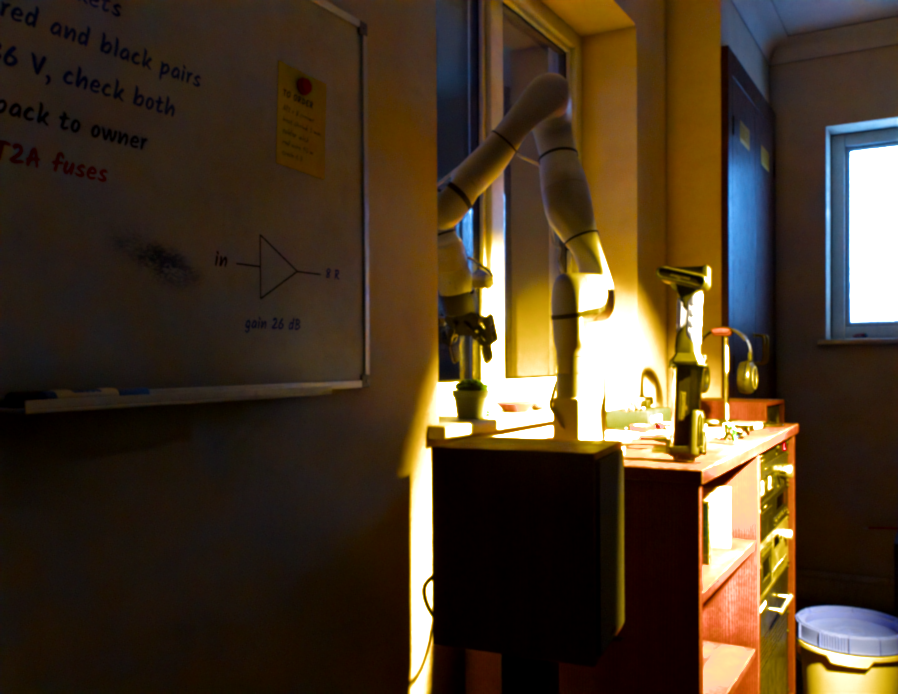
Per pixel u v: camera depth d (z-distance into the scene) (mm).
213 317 1076
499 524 1241
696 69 2842
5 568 849
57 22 885
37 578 879
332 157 1286
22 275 852
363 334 1355
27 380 856
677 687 1398
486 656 1580
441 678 1590
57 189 886
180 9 1029
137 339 974
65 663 907
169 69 1014
